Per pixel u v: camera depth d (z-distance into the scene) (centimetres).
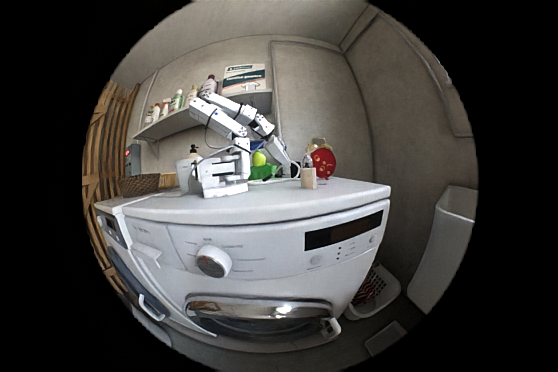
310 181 19.3
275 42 58.1
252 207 12.6
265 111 64.1
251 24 39.0
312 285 15.0
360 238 14.2
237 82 45.3
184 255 11.7
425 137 27.9
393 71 29.5
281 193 18.3
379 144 69.3
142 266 11.1
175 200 16.9
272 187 24.8
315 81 67.2
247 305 11.9
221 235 12.0
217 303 11.2
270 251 12.8
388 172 64.1
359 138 75.6
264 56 60.2
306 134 71.4
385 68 34.1
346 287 16.6
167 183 44.8
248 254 12.6
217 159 21.1
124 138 45.7
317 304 14.8
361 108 73.1
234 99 45.5
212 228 12.1
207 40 43.4
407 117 37.0
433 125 19.6
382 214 14.2
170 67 46.9
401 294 24.8
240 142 22.0
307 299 16.7
